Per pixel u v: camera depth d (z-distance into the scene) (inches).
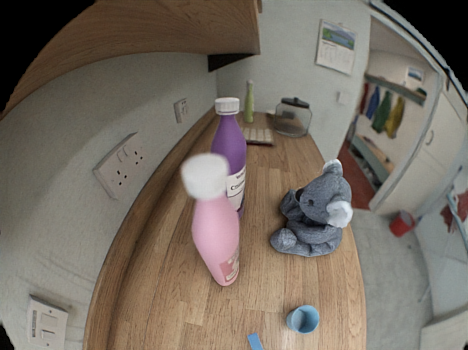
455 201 21.95
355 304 10.46
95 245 9.28
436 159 25.57
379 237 54.08
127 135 11.23
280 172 20.87
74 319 5.61
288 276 12.58
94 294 8.22
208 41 9.44
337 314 10.19
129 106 10.08
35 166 3.11
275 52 23.76
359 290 11.19
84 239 8.10
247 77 30.83
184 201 17.62
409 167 35.82
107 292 9.51
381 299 38.01
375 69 48.96
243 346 9.24
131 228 13.26
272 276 12.63
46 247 4.49
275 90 32.91
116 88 7.55
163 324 9.93
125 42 3.48
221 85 33.29
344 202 7.86
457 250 19.22
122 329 9.02
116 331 8.76
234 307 11.12
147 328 9.52
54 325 3.13
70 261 6.55
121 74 7.18
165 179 18.87
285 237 12.04
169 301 11.15
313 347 8.77
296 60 24.51
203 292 11.79
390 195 49.84
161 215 16.42
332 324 9.73
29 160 2.50
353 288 11.40
